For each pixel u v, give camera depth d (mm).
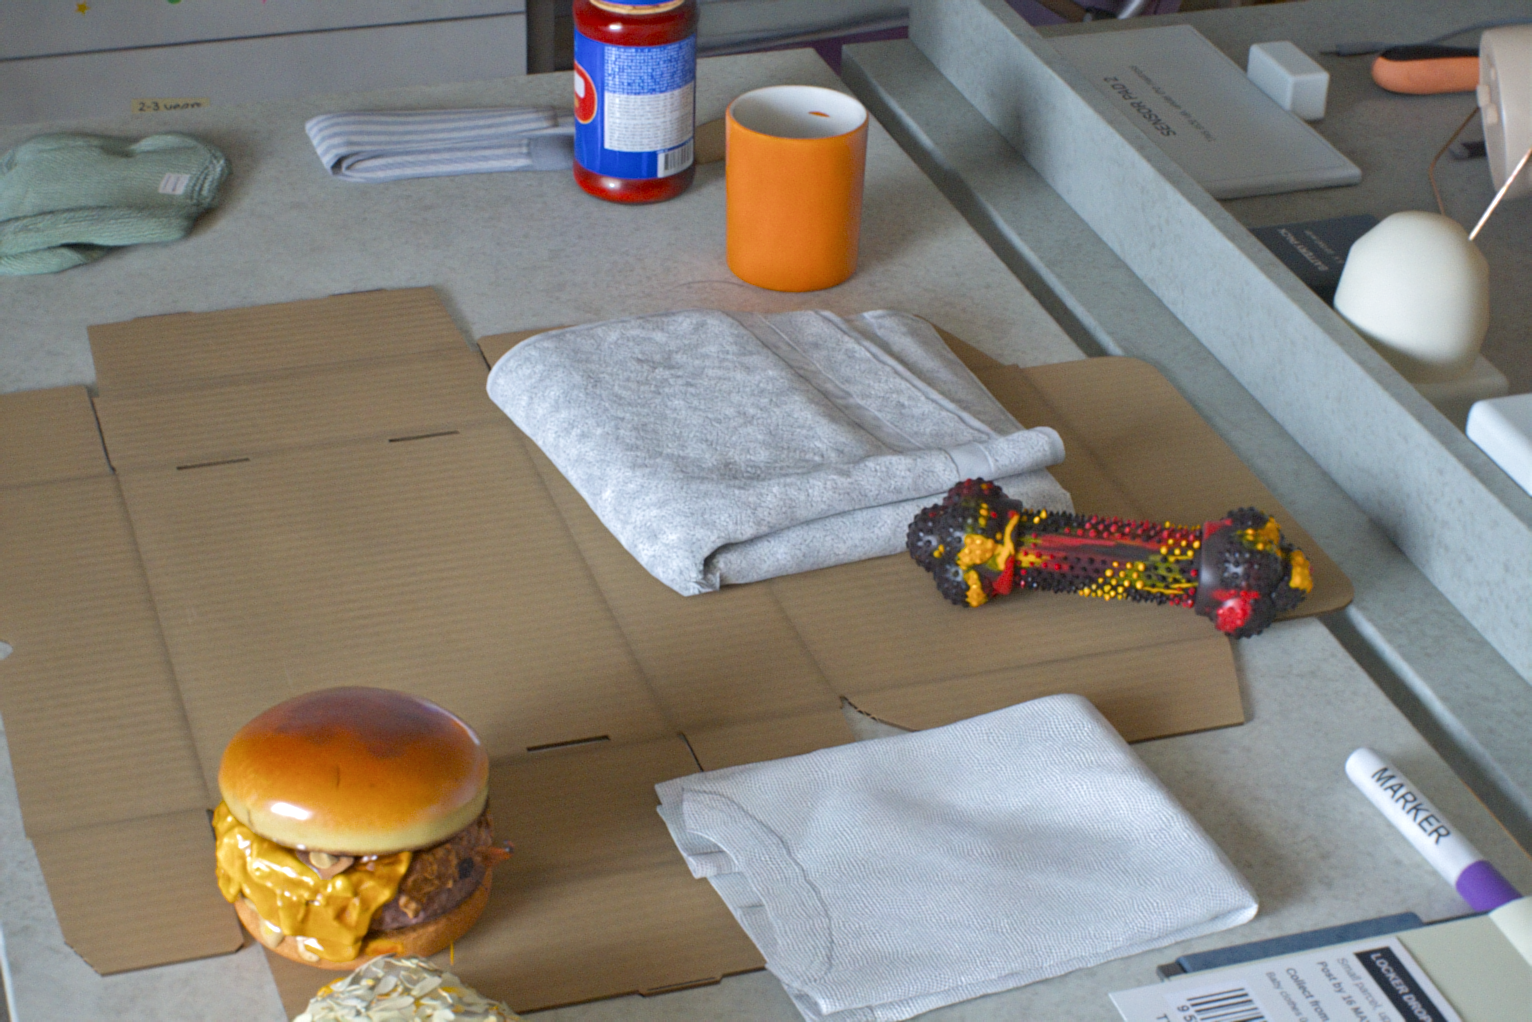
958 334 1672
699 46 3849
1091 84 1804
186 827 1259
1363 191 1853
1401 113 1960
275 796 1153
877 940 1199
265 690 1348
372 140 1845
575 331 1586
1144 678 1377
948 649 1393
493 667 1369
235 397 1579
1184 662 1389
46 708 1330
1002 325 1683
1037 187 1843
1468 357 1550
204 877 1230
